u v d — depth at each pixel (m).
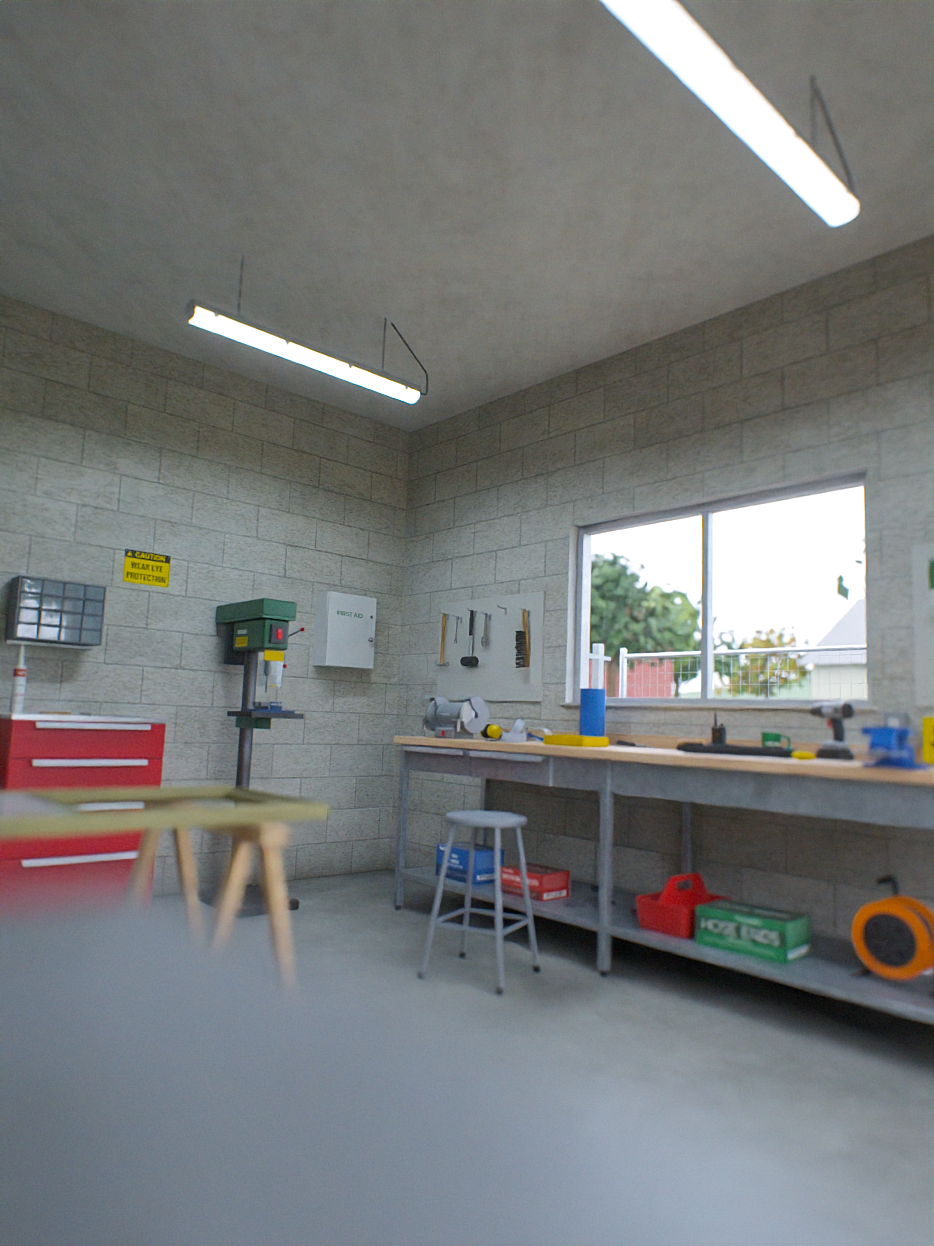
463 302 3.940
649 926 3.214
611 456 4.371
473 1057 0.229
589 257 3.520
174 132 2.856
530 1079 0.216
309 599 5.114
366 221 3.326
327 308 4.050
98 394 4.321
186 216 3.340
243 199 3.215
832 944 3.117
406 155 2.927
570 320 4.075
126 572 4.362
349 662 5.108
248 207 3.264
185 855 2.465
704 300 3.836
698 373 4.018
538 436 4.798
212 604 4.680
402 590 5.616
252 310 4.099
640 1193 0.165
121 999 0.264
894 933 2.601
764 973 2.767
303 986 0.283
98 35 2.456
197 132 2.852
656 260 3.523
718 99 2.116
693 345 4.058
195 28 2.417
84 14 2.384
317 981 0.289
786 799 2.785
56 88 2.674
